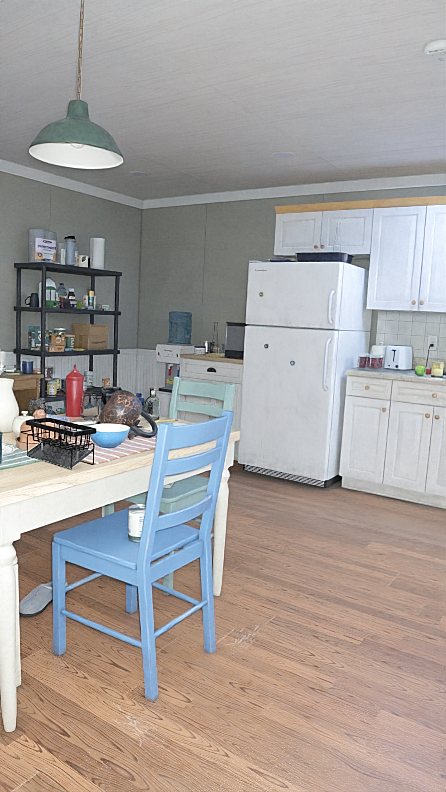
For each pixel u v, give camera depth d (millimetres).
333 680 1932
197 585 2598
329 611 2414
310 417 4125
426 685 1918
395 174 4250
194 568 2776
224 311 5386
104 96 2992
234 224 5236
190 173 4577
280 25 2163
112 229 5529
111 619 2261
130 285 5842
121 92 2928
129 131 3571
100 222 5386
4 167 4418
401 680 1943
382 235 4180
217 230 5347
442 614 2420
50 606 2331
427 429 3834
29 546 2920
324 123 3247
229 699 1808
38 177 4705
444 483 3805
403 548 3150
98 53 2477
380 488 4142
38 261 4591
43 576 2596
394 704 1812
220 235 5333
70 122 1873
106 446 1972
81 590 2486
